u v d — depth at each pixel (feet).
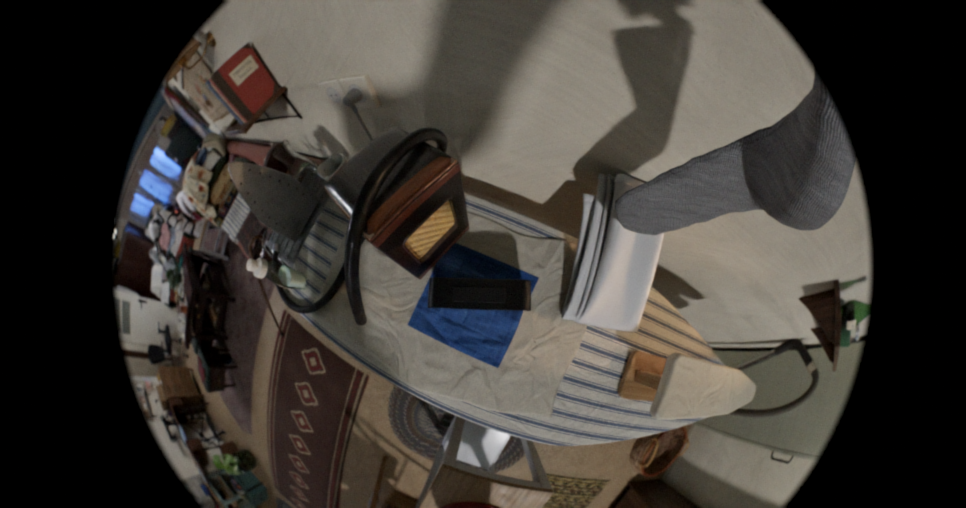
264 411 2.797
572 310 0.990
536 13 0.356
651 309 1.074
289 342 3.430
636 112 0.574
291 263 1.132
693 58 0.235
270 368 3.199
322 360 3.409
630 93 0.514
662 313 1.068
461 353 1.002
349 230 0.510
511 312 1.053
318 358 3.412
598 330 1.043
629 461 2.947
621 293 0.924
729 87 0.219
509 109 0.853
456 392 0.948
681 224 0.562
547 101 0.731
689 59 0.249
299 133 1.633
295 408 3.006
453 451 1.437
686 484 1.811
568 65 0.527
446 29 0.490
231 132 0.741
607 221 0.932
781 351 0.840
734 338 1.751
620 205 0.703
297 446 2.673
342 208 0.593
